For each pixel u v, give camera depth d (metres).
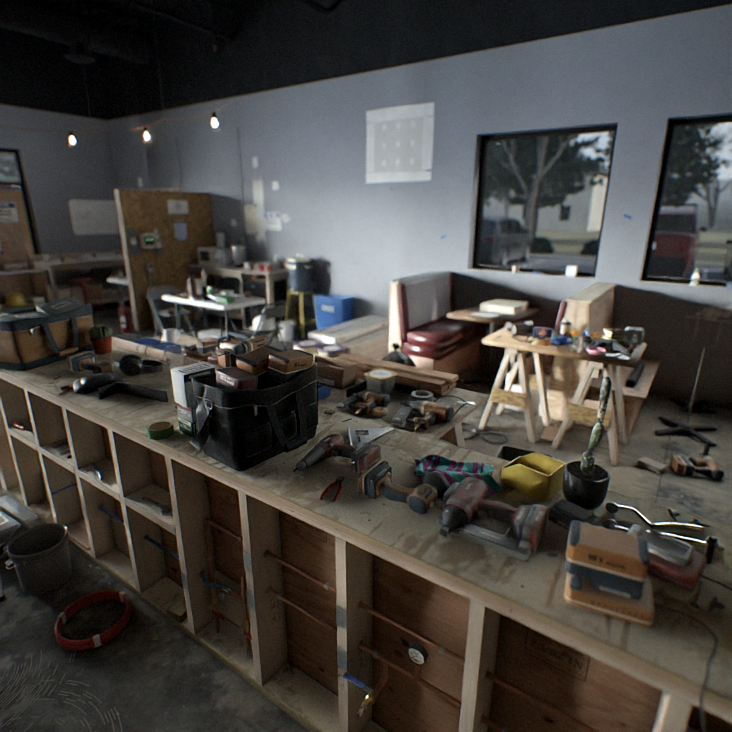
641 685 1.091
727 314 4.367
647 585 1.019
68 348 2.667
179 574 2.281
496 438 3.898
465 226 5.561
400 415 2.370
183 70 7.527
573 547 0.994
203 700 1.800
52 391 2.215
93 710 1.763
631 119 4.412
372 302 6.577
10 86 7.688
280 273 6.983
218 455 1.576
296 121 6.545
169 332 3.518
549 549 1.192
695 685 0.852
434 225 5.777
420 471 1.493
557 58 4.624
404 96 5.588
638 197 4.531
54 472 2.616
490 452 3.670
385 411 2.432
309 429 1.725
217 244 8.094
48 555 2.251
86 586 2.344
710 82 4.039
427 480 1.373
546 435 3.914
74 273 8.963
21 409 2.792
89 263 8.297
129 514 2.129
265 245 7.462
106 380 2.225
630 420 3.909
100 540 2.472
